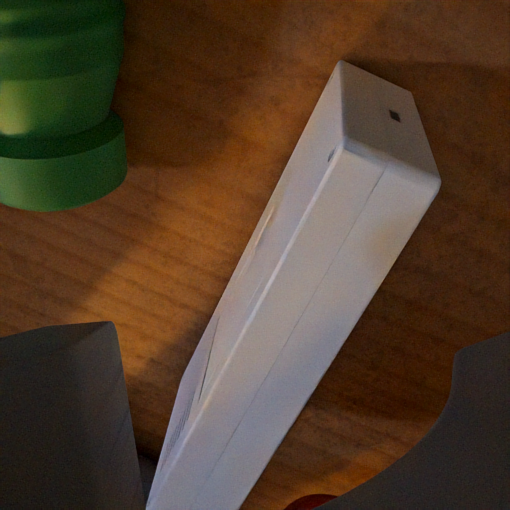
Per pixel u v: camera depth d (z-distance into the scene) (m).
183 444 0.198
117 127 0.205
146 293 0.259
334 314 0.173
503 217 0.231
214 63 0.216
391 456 0.286
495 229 0.234
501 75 0.210
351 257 0.165
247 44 0.213
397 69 0.212
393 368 0.265
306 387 0.184
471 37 0.205
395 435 0.280
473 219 0.233
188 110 0.224
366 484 0.052
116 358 0.124
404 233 0.161
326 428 0.282
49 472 0.095
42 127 0.188
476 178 0.226
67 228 0.249
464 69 0.210
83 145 0.194
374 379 0.268
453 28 0.205
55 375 0.096
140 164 0.235
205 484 0.205
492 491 0.050
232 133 0.226
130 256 0.252
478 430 0.059
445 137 0.221
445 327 0.254
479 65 0.209
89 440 0.104
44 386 0.094
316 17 0.207
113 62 0.189
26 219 0.249
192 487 0.206
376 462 0.288
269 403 0.188
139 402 0.284
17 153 0.190
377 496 0.051
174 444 0.216
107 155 0.200
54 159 0.190
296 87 0.217
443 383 0.266
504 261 0.239
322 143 0.176
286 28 0.209
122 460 0.121
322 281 0.169
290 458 0.291
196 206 0.240
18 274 0.260
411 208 0.158
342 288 0.169
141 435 0.293
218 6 0.208
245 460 0.199
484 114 0.216
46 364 0.095
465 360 0.080
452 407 0.064
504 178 0.225
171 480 0.205
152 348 0.270
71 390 0.099
